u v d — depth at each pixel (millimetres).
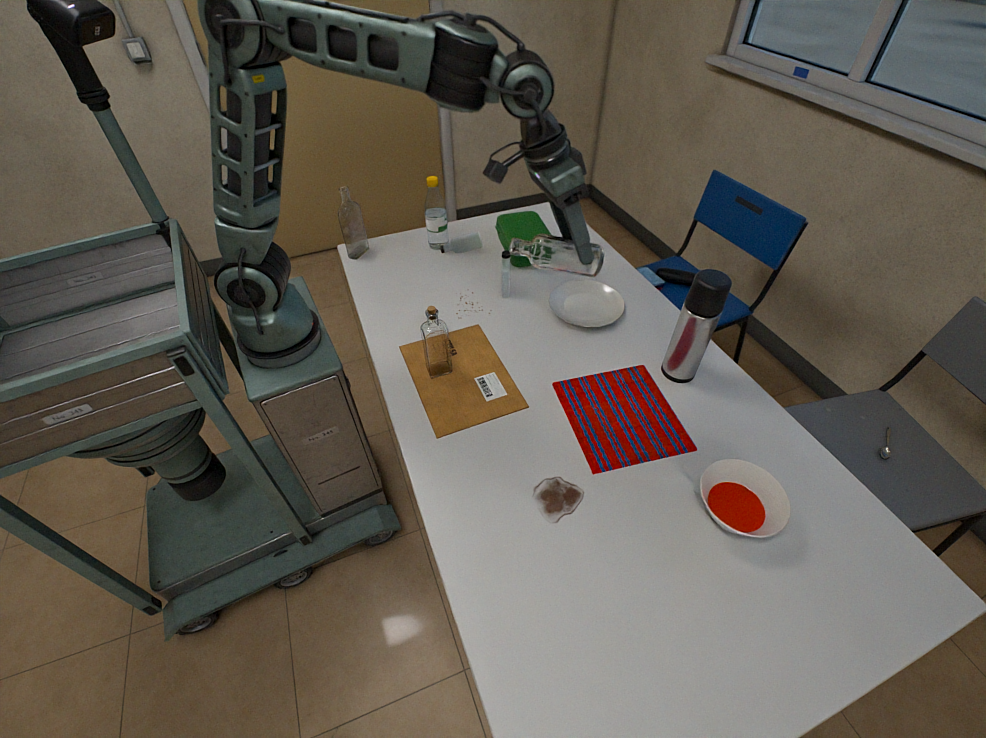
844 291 1763
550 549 802
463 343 1156
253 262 883
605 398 1031
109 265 1055
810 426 1309
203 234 2473
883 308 1646
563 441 957
